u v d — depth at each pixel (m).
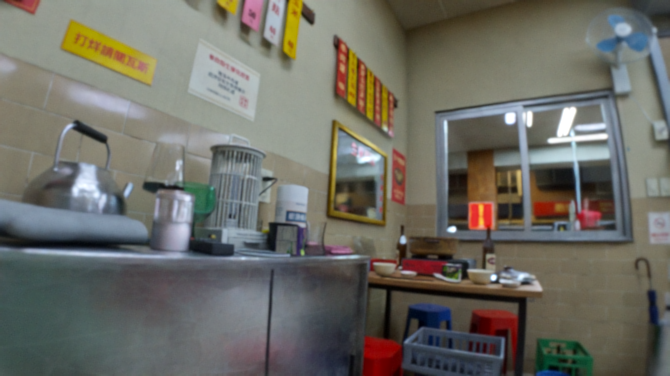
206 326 0.472
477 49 2.435
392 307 2.249
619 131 1.777
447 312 1.962
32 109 0.573
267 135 1.235
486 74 2.363
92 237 0.379
